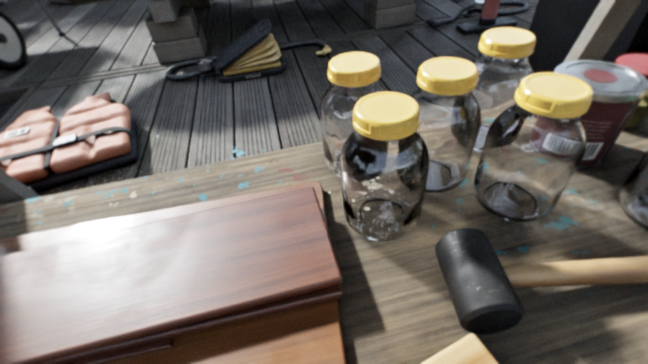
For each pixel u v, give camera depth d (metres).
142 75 1.546
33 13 2.557
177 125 1.201
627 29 0.839
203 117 1.227
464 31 1.616
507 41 0.443
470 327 0.323
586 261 0.356
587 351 0.321
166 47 1.583
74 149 0.986
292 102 1.260
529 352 0.324
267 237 0.397
